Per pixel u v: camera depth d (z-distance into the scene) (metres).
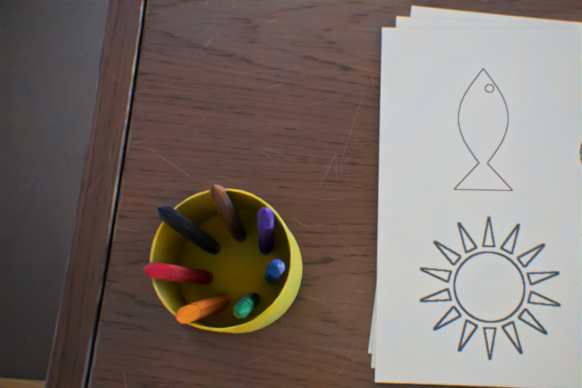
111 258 0.469
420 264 0.461
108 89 0.488
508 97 0.478
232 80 0.487
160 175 0.477
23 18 1.679
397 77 0.482
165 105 0.485
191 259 0.463
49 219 1.601
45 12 1.680
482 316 0.455
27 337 1.560
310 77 0.486
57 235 1.594
